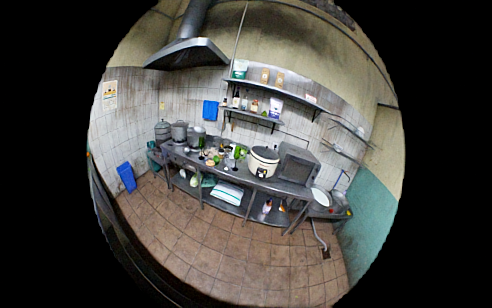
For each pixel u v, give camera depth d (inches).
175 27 31.85
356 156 40.82
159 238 28.33
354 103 31.78
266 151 37.53
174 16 25.91
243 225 49.24
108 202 15.29
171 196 51.75
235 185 65.16
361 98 28.55
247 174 39.33
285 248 40.48
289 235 47.59
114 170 26.60
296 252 37.92
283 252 38.47
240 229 48.14
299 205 63.17
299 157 35.55
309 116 42.64
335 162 46.64
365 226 22.17
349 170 45.30
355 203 37.67
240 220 53.07
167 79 49.01
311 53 30.51
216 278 24.11
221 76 44.32
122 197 29.76
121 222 19.13
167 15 19.93
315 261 31.08
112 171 24.83
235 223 50.73
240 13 27.54
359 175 40.45
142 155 52.49
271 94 43.37
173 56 37.63
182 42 19.97
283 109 44.69
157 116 60.47
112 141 23.89
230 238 42.52
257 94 44.74
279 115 46.16
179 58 40.97
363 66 19.55
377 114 24.76
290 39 30.29
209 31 34.23
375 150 27.95
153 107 53.67
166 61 38.05
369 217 21.81
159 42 31.56
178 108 55.62
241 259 34.11
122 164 33.08
